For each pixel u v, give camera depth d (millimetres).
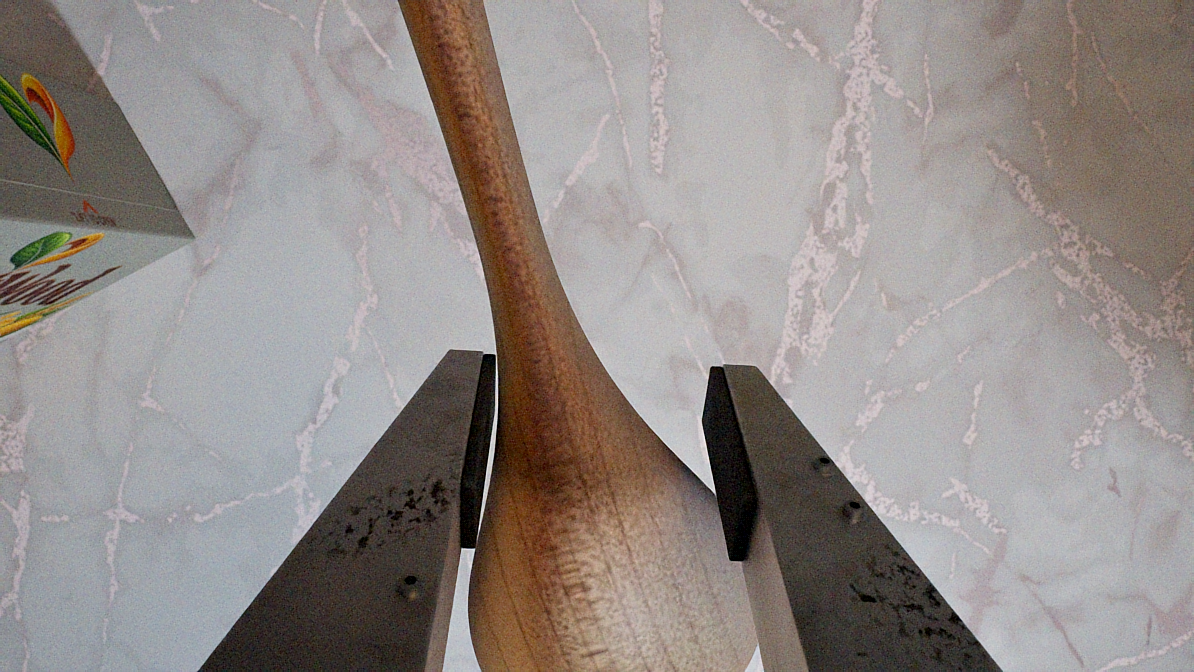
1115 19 433
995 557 451
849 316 438
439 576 97
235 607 435
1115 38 434
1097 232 441
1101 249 442
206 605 434
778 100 429
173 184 419
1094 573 454
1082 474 450
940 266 438
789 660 96
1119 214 441
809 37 427
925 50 430
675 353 436
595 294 432
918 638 94
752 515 116
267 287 424
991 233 438
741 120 429
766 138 430
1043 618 454
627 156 427
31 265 329
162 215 395
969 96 433
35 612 430
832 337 439
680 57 425
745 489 116
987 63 432
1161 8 434
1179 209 442
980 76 432
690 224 431
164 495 429
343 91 419
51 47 412
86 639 433
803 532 108
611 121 426
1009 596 453
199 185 419
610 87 425
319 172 421
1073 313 443
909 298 439
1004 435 446
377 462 114
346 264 425
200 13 413
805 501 113
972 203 437
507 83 422
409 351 429
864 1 427
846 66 429
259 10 415
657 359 435
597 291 431
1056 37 433
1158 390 448
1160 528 454
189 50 414
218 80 416
